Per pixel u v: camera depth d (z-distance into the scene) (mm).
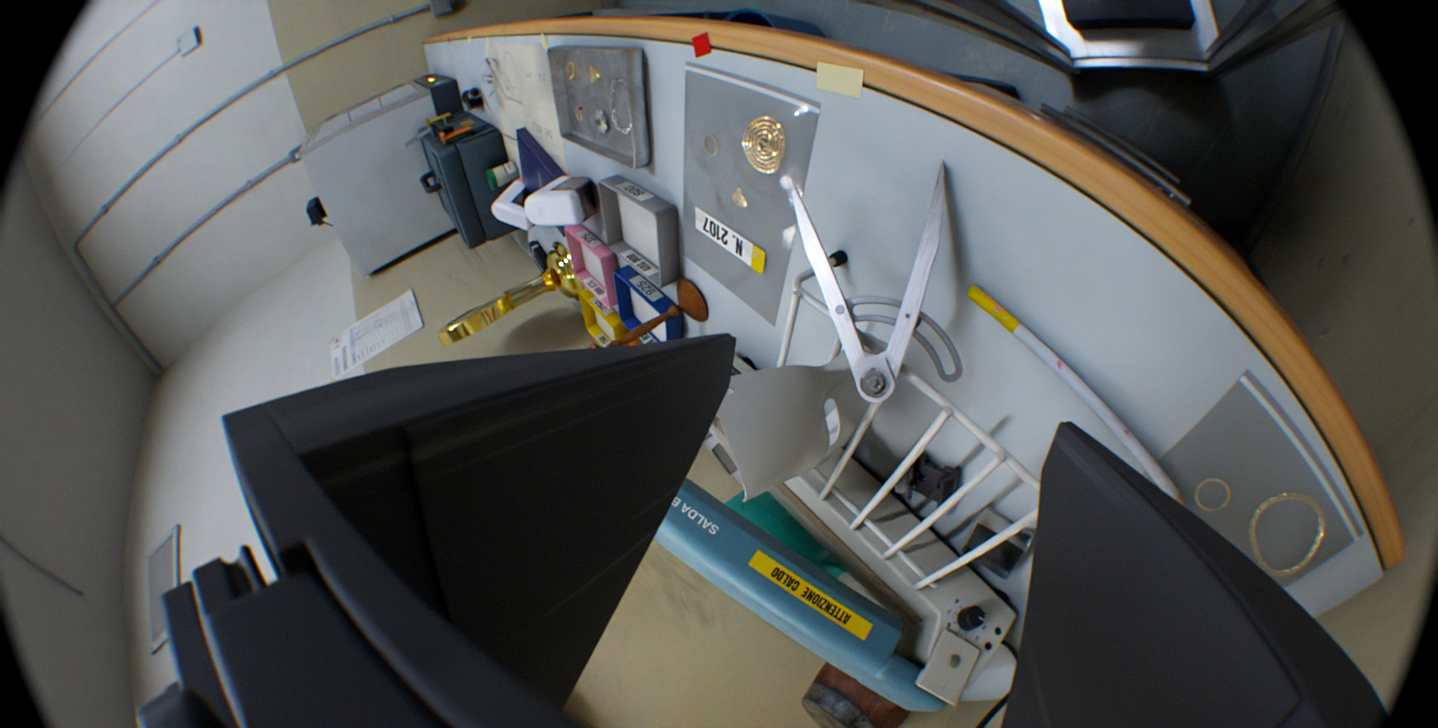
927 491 344
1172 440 154
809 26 897
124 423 559
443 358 889
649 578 632
